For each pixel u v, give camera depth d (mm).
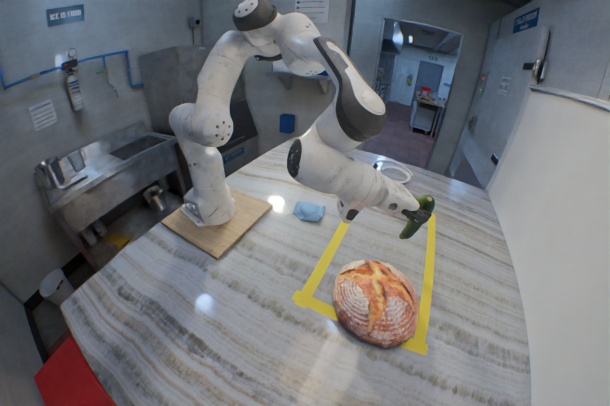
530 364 328
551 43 595
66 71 861
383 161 1235
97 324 385
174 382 333
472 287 560
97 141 1314
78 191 947
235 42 486
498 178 948
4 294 626
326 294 550
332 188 390
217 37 1793
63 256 1217
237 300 518
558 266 380
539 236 513
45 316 922
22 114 670
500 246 705
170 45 1582
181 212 751
